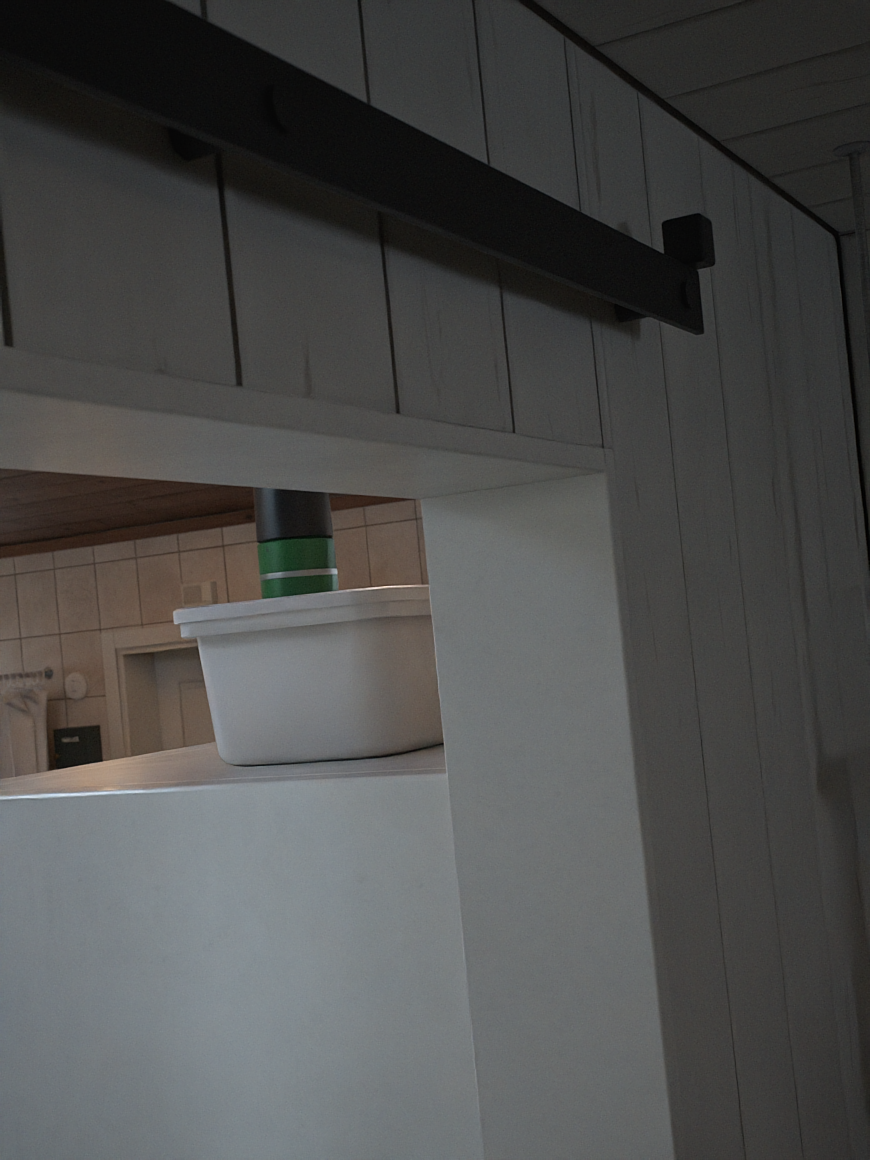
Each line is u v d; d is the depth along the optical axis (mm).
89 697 5980
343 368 653
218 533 5670
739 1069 1003
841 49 997
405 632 1311
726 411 1124
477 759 948
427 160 645
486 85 809
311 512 1666
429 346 724
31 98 500
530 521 928
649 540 957
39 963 1266
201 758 1514
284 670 1306
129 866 1219
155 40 488
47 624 6076
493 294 791
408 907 1098
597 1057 913
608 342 929
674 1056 907
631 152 997
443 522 957
